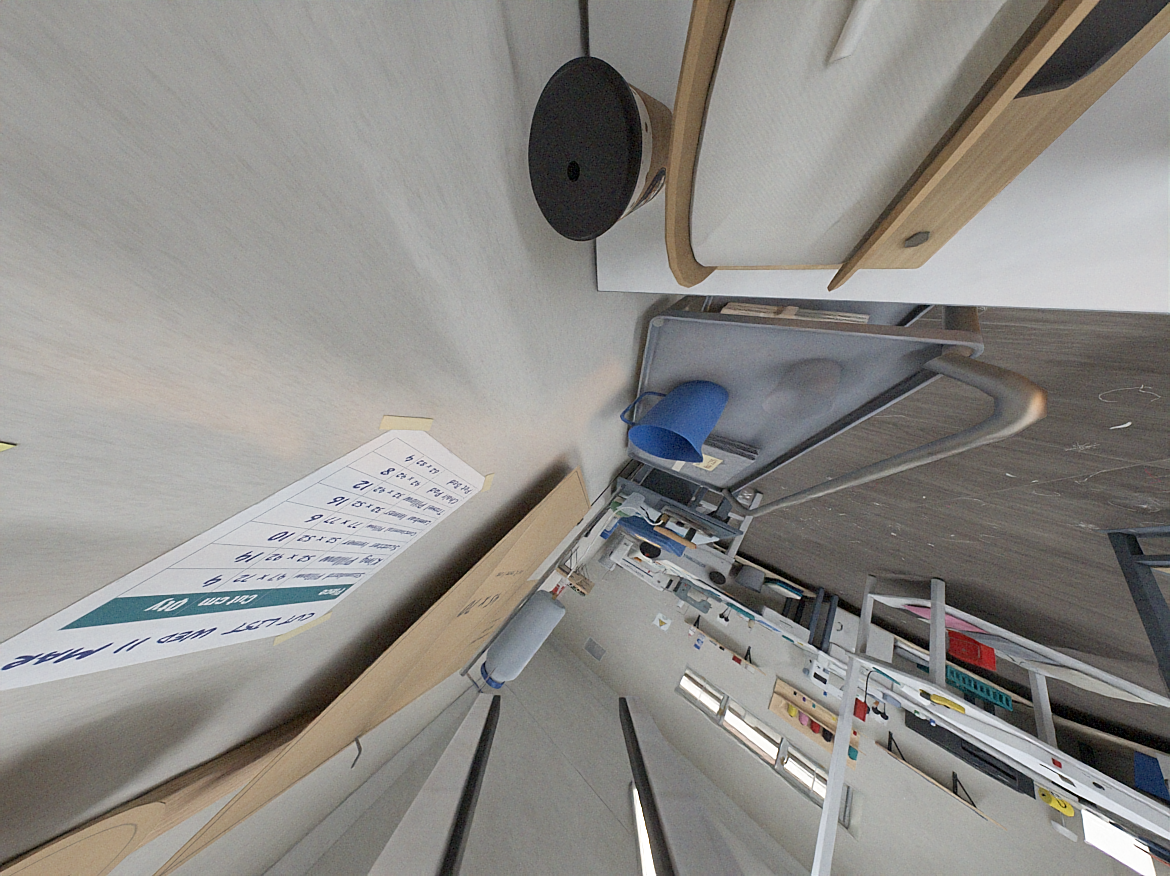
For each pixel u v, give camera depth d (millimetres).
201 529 165
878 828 1971
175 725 228
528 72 160
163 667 194
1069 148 118
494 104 156
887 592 2033
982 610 1582
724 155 77
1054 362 636
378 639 412
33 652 139
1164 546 823
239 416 149
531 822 1145
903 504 1241
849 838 1959
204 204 106
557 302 290
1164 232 122
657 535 1178
